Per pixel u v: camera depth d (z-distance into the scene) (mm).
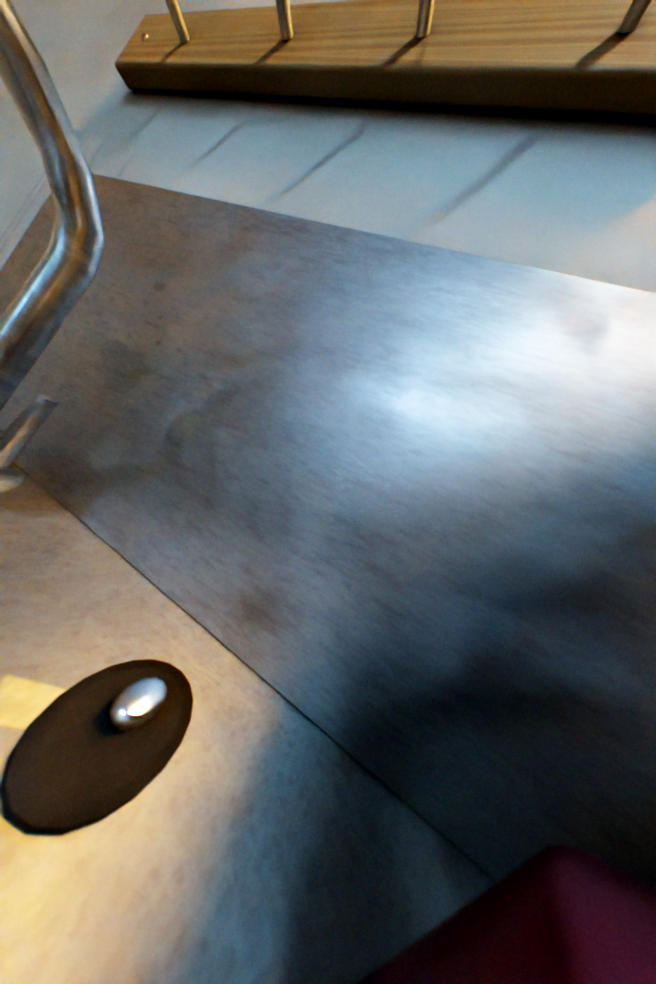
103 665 121
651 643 112
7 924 60
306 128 196
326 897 89
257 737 125
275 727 134
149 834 82
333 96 186
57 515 203
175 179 229
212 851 85
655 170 134
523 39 141
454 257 151
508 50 142
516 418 134
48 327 162
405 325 155
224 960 69
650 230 132
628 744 111
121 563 189
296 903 84
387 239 163
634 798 109
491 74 146
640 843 107
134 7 270
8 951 58
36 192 285
